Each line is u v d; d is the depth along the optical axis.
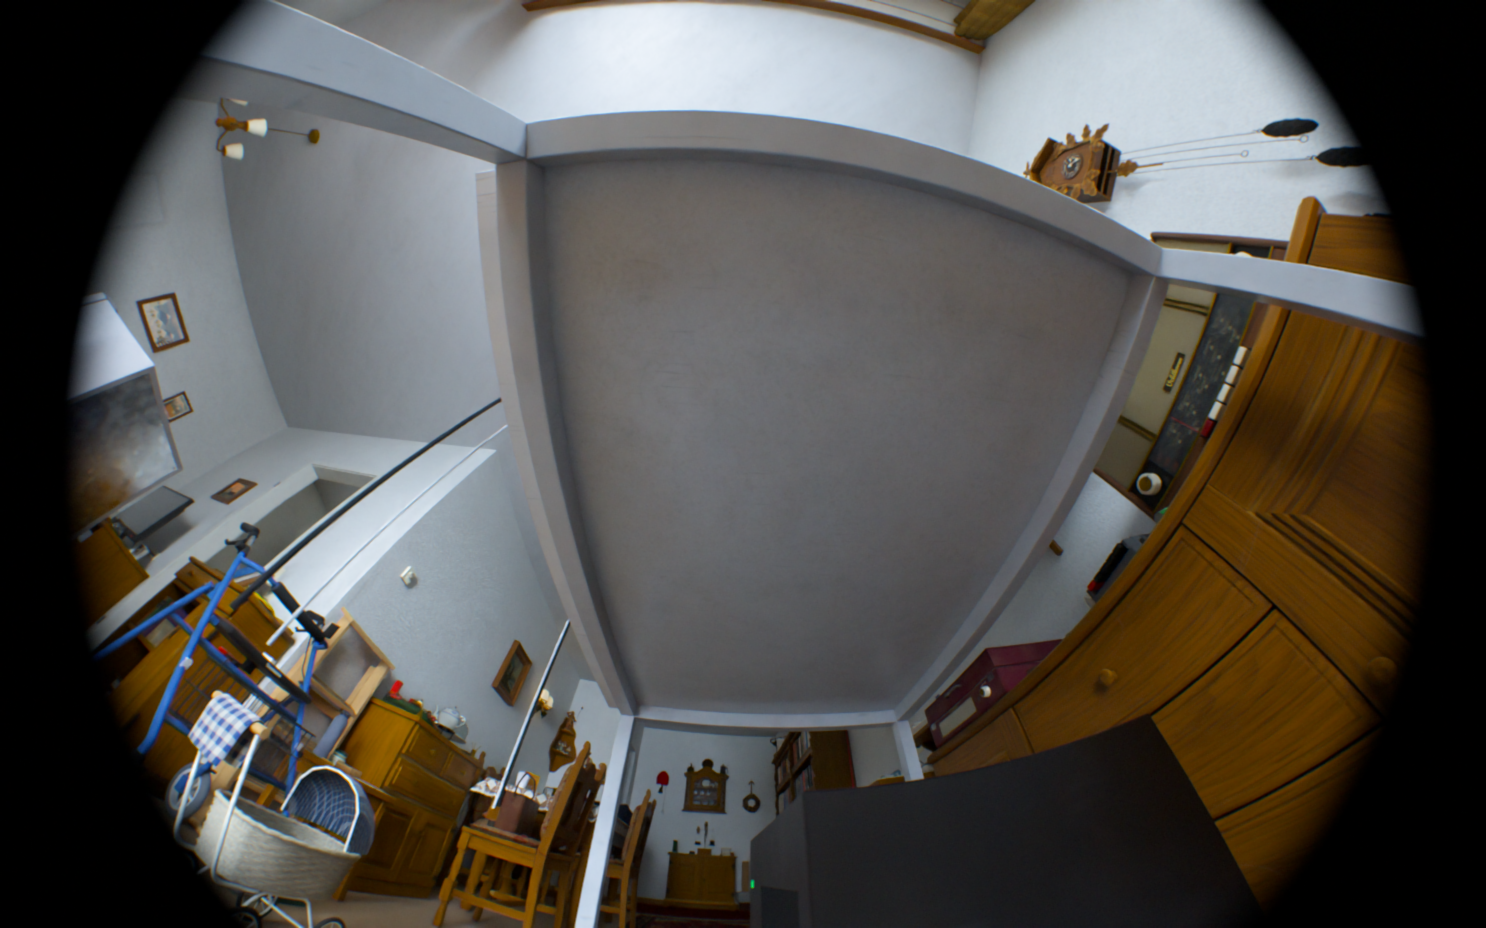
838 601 0.645
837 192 0.323
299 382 2.019
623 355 0.417
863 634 0.706
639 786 4.167
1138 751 0.145
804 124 0.260
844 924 0.096
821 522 0.546
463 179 1.466
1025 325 0.385
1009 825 0.127
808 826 0.139
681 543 0.569
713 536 0.561
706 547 0.573
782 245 0.354
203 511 1.114
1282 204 0.253
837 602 0.647
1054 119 0.840
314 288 1.645
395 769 0.918
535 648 3.042
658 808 3.932
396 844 0.774
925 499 0.525
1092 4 0.484
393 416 2.235
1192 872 0.068
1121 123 0.587
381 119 0.123
